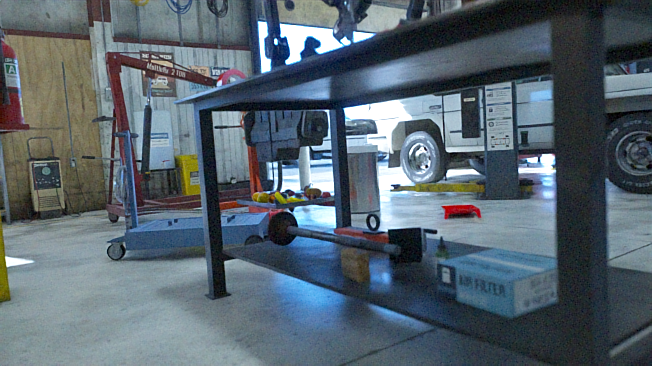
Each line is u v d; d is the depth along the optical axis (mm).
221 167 7118
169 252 3192
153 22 6657
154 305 2076
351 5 1457
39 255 3378
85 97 6046
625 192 4696
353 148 4336
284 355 1492
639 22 869
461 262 1307
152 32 6658
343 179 2512
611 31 1129
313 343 1569
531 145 5351
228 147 7174
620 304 1174
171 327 1798
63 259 3185
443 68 1551
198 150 2099
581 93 773
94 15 5806
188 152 6828
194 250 3205
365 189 4374
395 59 1102
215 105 1922
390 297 1335
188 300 2116
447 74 1704
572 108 786
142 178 4674
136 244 2961
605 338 822
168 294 2227
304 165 7094
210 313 1926
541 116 5189
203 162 2072
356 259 1495
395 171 10233
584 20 758
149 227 3137
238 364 1450
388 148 7171
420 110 6584
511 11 861
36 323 1941
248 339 1637
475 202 4662
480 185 5158
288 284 2265
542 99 5176
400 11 8983
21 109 2363
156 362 1501
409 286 1425
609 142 4693
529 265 1235
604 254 811
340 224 2532
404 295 1345
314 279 1564
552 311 1156
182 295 2197
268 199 4006
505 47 1247
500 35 904
